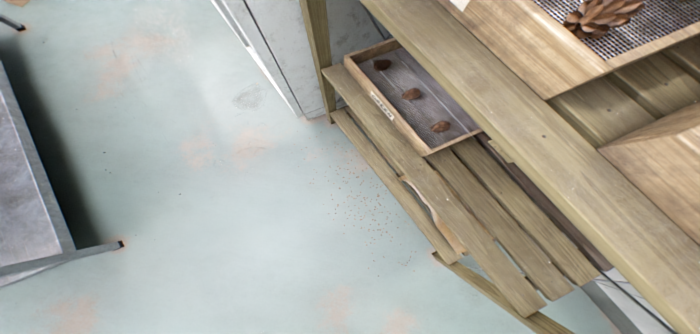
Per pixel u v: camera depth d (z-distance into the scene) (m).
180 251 1.025
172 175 1.117
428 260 1.026
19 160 0.909
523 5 0.191
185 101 1.226
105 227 1.049
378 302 0.979
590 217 0.198
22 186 0.881
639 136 0.193
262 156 1.148
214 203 1.084
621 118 0.223
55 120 1.189
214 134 1.177
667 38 0.183
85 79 1.256
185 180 1.112
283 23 0.543
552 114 0.224
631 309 0.829
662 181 0.185
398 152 0.594
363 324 0.957
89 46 1.314
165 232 1.046
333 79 0.650
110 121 1.190
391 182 0.941
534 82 0.223
